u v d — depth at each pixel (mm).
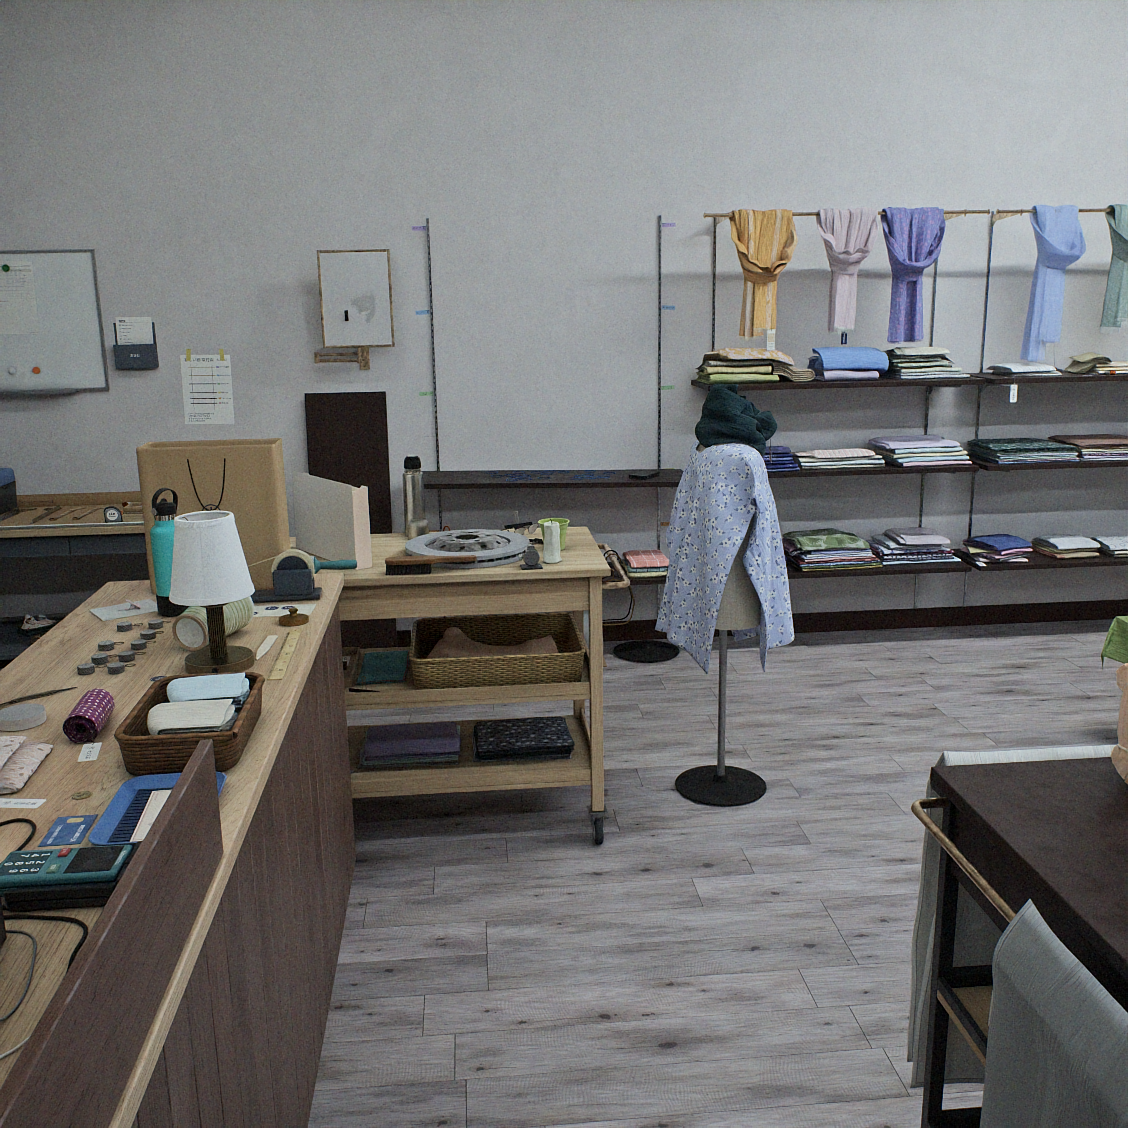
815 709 4323
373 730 3557
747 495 3242
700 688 4572
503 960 2733
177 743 1657
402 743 3441
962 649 5001
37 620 4838
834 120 4758
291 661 2195
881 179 4833
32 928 1276
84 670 2135
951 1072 1952
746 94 4702
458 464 4963
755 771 3777
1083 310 5049
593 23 4583
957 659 4869
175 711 1733
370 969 2707
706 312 4902
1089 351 5097
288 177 4619
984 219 4913
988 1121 1443
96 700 1859
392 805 3575
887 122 4779
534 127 4658
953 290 4975
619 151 4710
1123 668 1679
